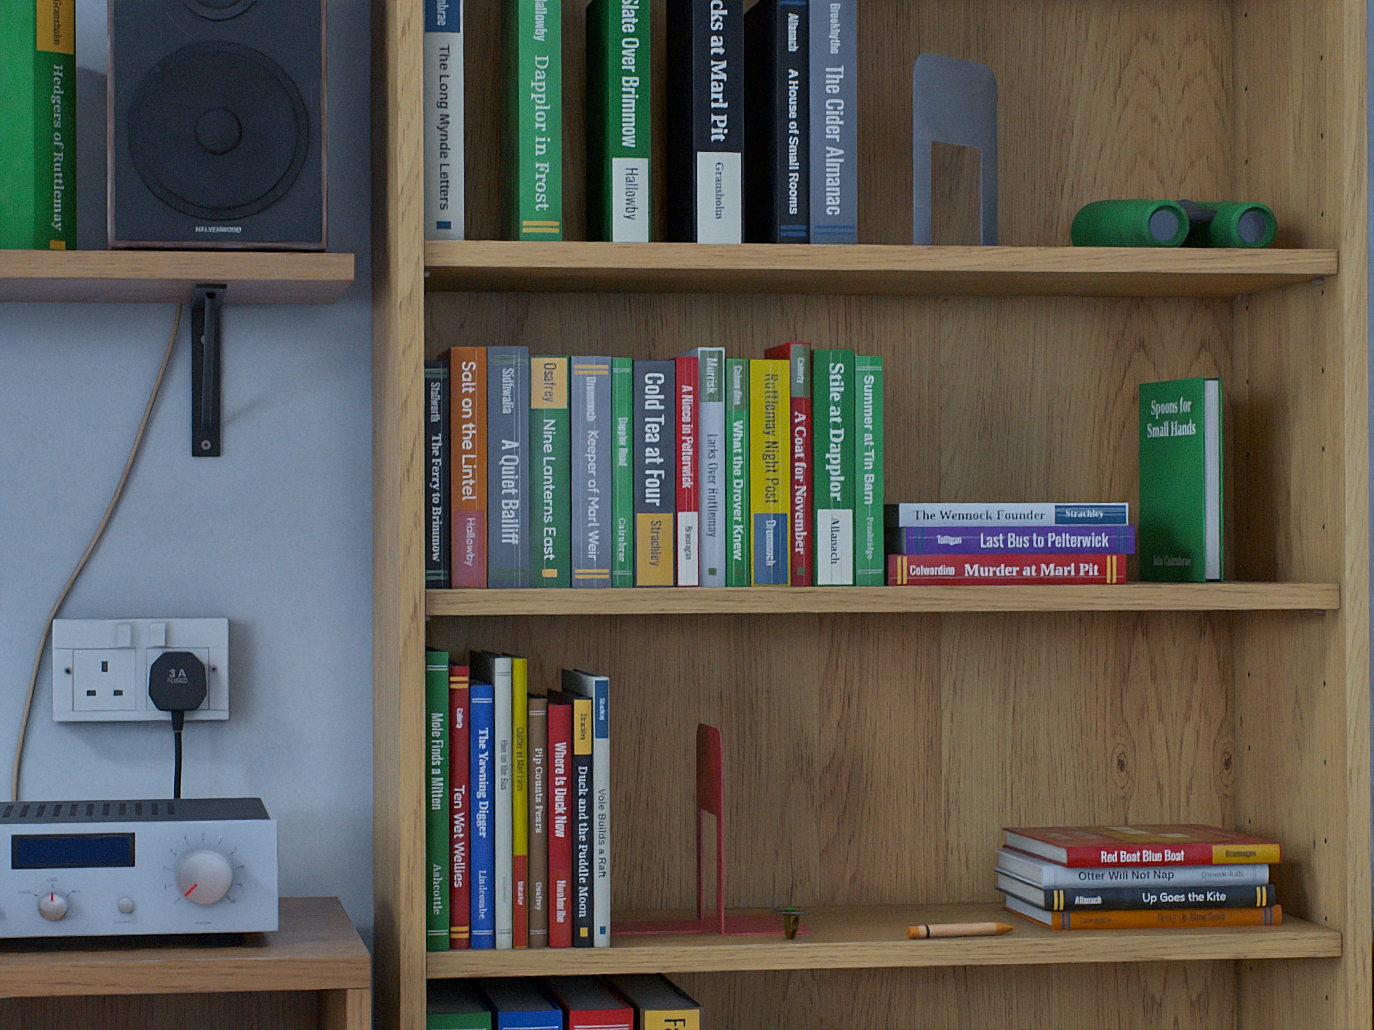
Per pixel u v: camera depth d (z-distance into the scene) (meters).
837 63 2.711
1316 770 2.816
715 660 2.949
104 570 2.905
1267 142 2.934
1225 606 2.743
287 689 2.929
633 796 2.936
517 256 2.653
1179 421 2.875
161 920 2.533
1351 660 2.747
